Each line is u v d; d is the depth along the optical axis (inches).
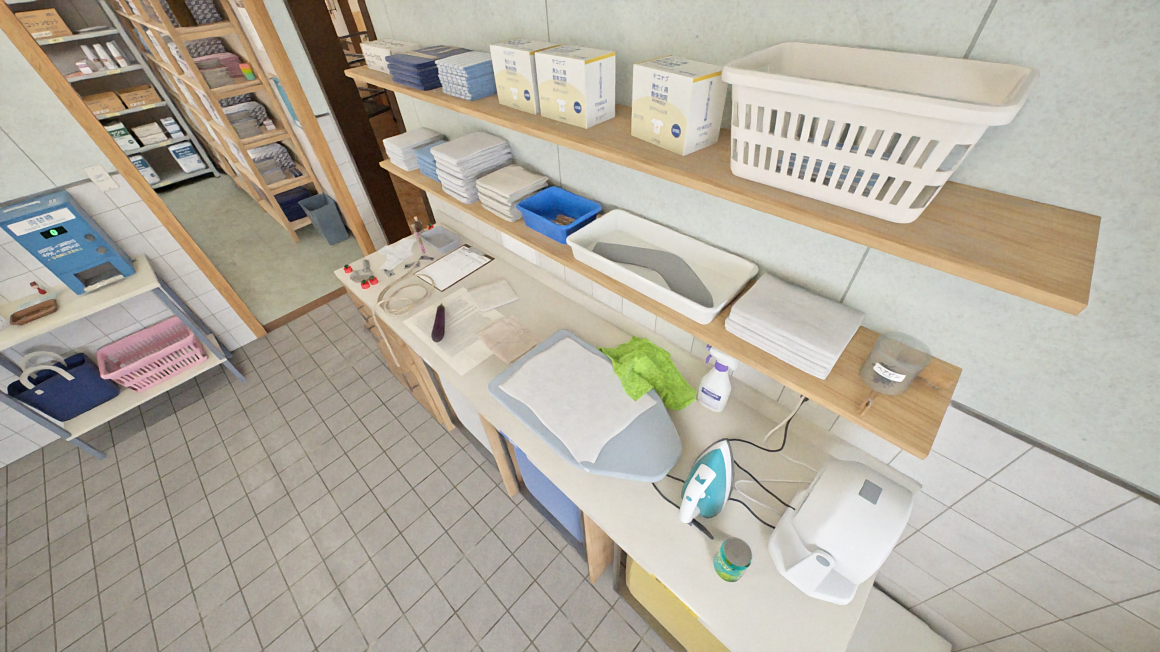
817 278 37.28
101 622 67.24
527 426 47.96
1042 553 36.09
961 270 20.98
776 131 24.98
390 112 258.83
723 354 45.44
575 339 57.04
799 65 28.66
